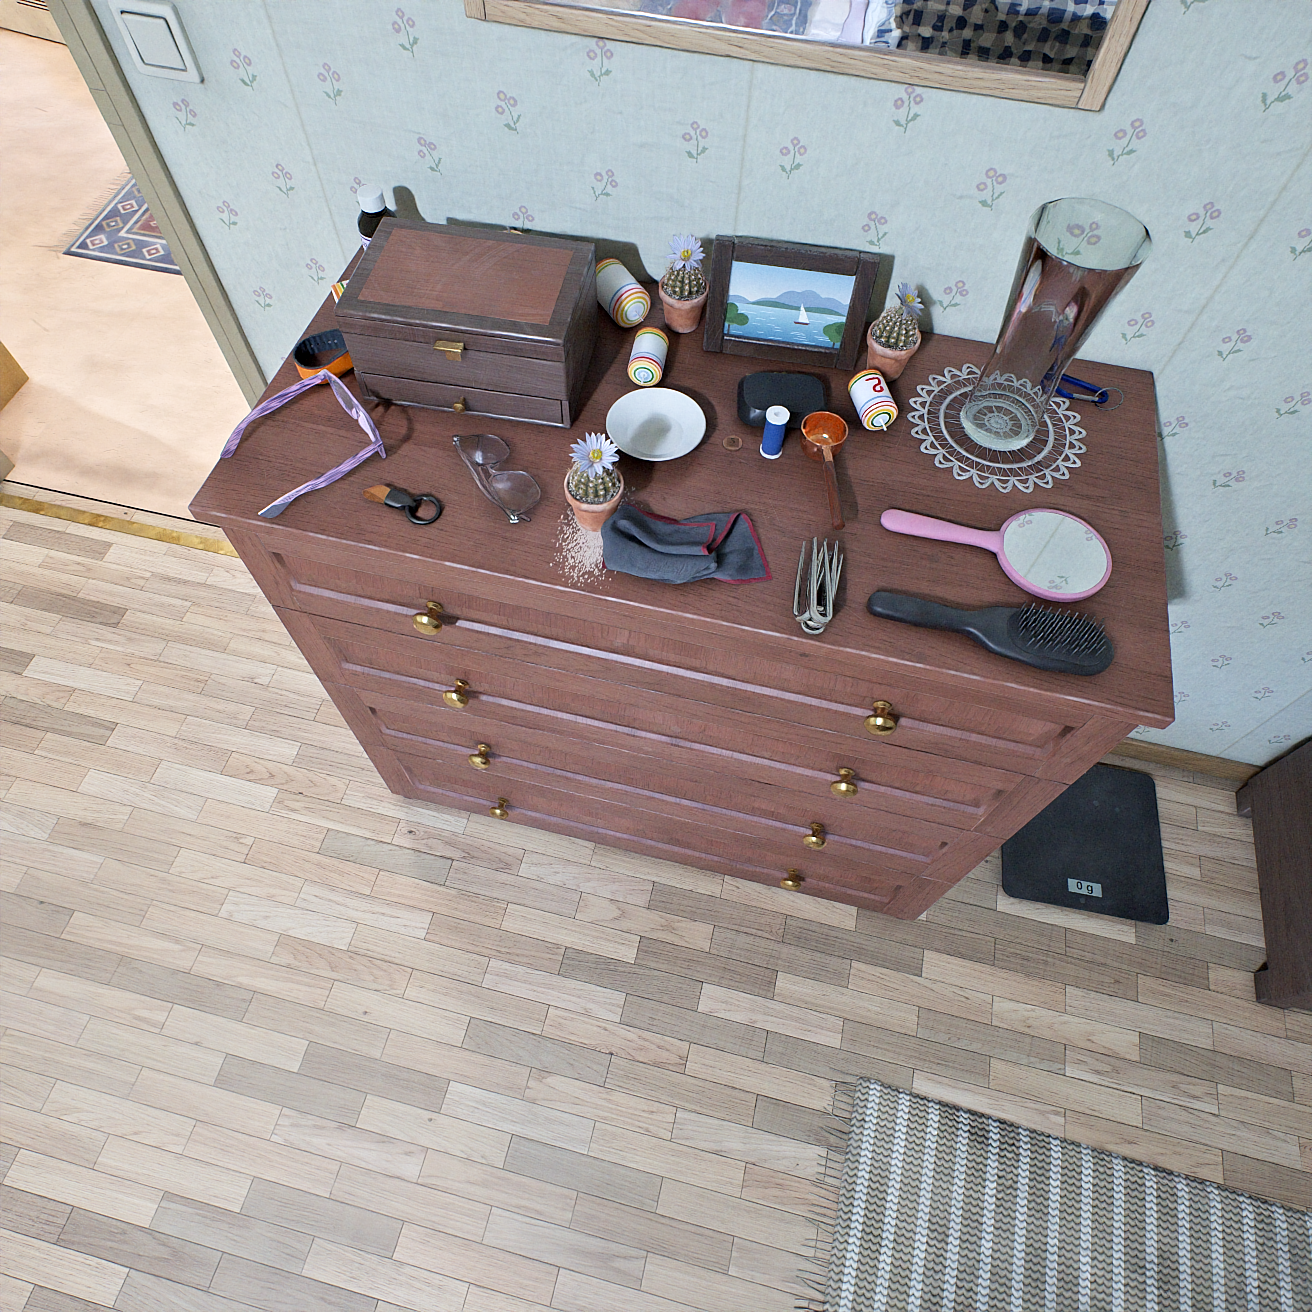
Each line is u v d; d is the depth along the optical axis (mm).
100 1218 1349
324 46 959
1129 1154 1423
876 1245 1349
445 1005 1514
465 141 1013
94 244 2519
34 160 2725
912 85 854
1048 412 1008
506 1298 1310
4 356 2167
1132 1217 1375
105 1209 1355
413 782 1550
